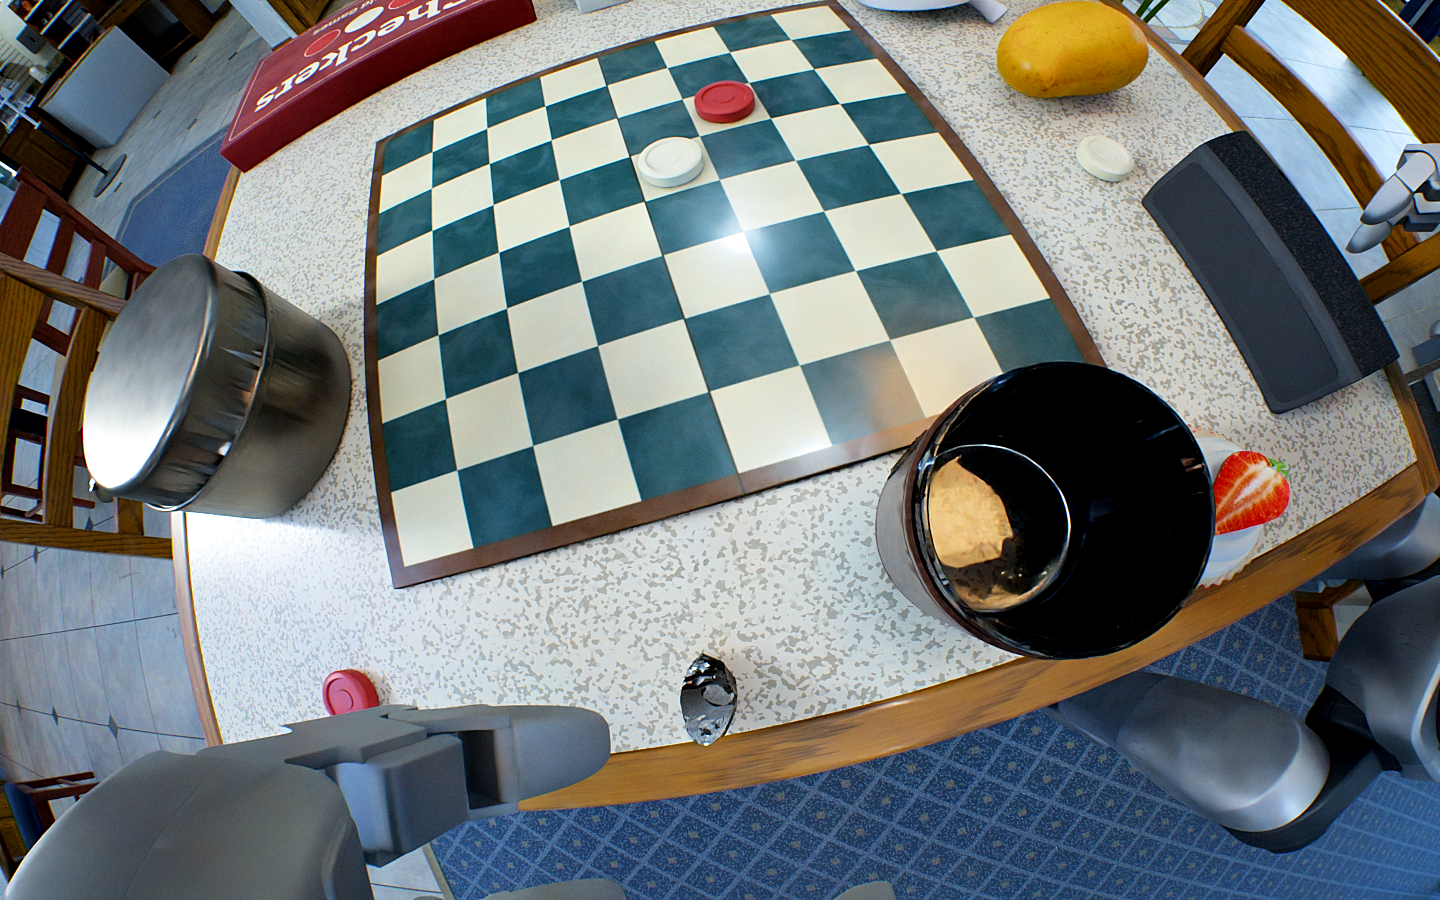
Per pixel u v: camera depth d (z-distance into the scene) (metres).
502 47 0.331
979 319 0.232
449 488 0.236
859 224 0.250
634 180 0.269
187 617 0.239
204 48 2.179
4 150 1.231
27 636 1.098
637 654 0.216
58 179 1.866
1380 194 0.149
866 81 0.276
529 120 0.293
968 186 0.251
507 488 0.233
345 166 0.315
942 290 0.237
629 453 0.232
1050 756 0.811
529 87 0.303
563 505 0.229
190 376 0.159
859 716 0.202
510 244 0.267
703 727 0.182
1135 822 0.747
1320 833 0.183
